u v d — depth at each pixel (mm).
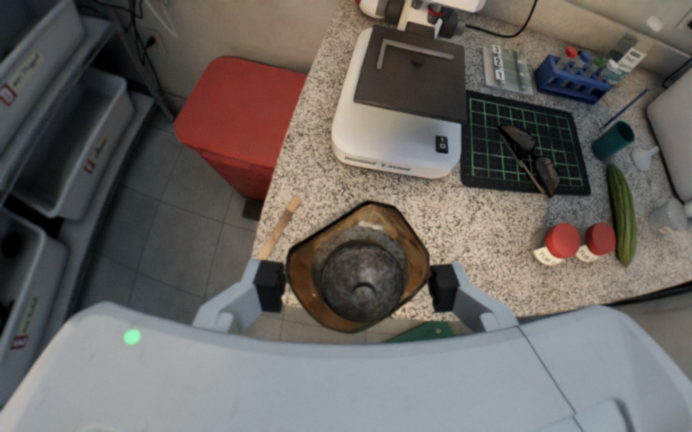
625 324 81
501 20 710
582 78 568
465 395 58
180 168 967
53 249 379
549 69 566
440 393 58
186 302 681
